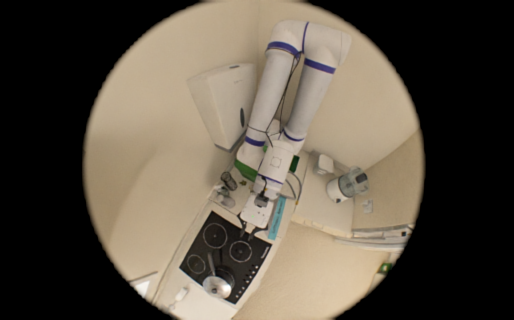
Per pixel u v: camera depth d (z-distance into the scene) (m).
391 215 0.236
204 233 0.576
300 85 0.315
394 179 0.294
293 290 0.785
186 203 0.458
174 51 0.121
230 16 0.129
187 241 0.522
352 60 0.200
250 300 0.722
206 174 0.547
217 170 0.647
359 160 0.623
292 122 0.490
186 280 0.371
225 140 0.411
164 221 0.331
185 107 0.265
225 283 0.350
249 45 0.316
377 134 0.381
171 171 0.315
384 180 0.386
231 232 0.591
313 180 0.761
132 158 0.162
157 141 0.225
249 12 0.147
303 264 1.008
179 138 0.299
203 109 0.298
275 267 1.020
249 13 0.152
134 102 0.116
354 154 0.620
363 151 0.544
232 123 0.389
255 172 0.590
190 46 0.144
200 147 0.420
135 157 0.171
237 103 0.353
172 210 0.370
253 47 0.345
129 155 0.152
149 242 0.246
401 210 0.174
